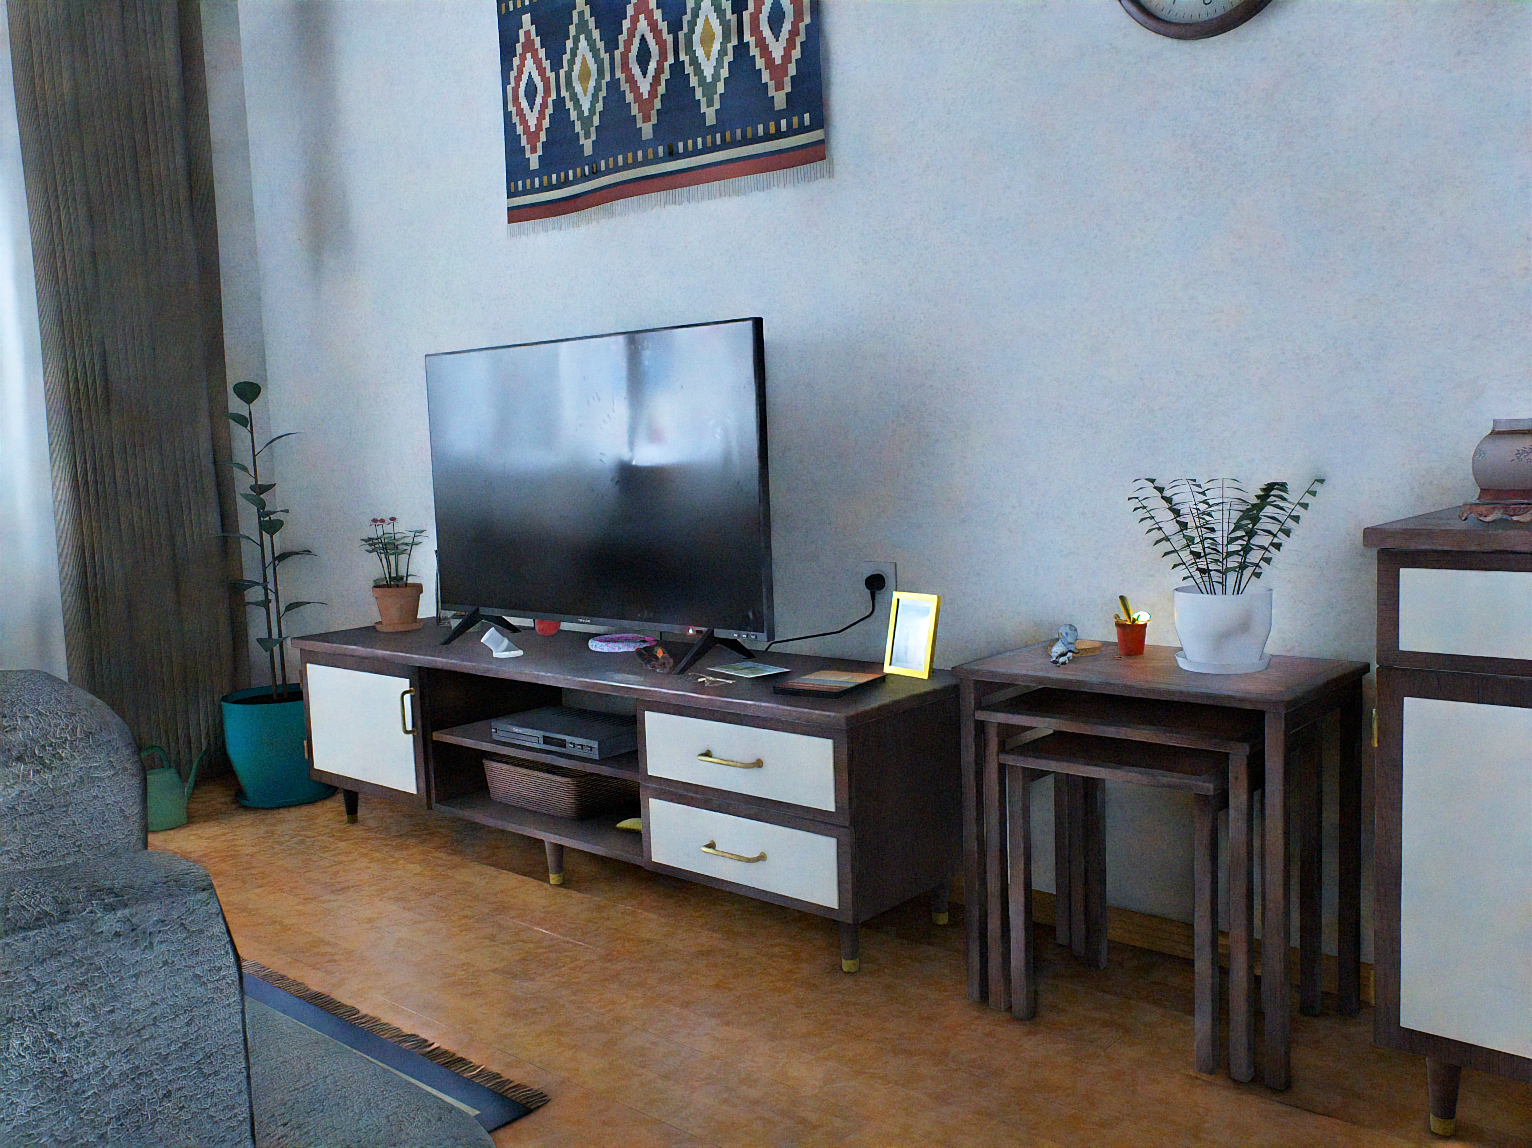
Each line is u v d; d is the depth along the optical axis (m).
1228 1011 2.233
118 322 3.761
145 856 0.646
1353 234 2.148
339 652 3.339
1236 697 1.935
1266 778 1.931
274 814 3.668
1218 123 2.271
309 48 4.047
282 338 4.321
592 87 3.224
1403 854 1.759
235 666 4.100
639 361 2.861
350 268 4.025
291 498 4.388
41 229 3.605
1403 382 2.122
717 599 2.782
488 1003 2.378
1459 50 2.022
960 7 2.573
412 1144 0.750
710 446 2.750
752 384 2.657
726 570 2.757
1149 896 2.505
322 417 4.213
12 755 0.604
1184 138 2.312
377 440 4.026
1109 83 2.391
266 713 3.690
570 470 3.045
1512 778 1.664
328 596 4.300
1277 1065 1.964
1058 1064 2.071
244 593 4.114
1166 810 2.464
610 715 3.062
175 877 0.616
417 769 3.196
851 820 2.336
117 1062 0.575
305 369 4.250
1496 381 2.035
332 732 3.427
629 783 3.106
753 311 2.996
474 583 3.327
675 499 2.833
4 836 0.595
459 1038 2.242
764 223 2.949
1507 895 1.681
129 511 3.798
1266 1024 1.969
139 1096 0.584
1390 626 1.744
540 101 3.354
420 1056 2.172
